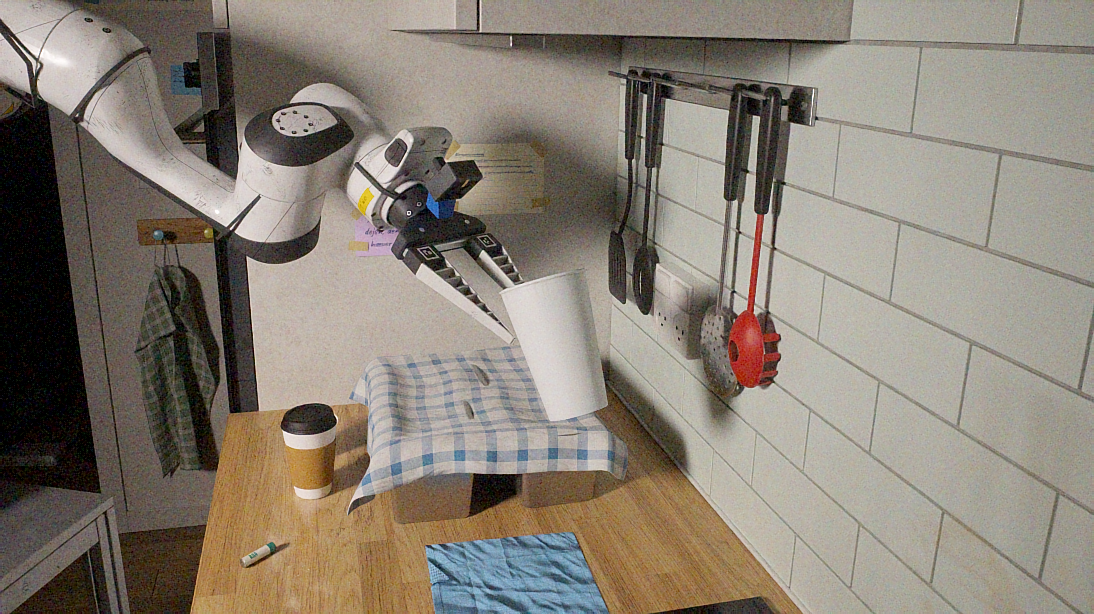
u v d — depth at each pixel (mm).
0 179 6846
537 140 1338
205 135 1224
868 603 788
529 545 1005
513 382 1222
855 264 781
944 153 661
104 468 2598
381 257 1331
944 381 676
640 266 1226
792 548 917
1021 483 603
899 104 709
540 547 1002
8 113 1025
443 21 741
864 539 790
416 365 1263
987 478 636
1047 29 559
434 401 1153
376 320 1356
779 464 934
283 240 981
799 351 883
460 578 942
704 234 1084
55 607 2312
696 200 1101
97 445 2574
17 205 6953
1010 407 610
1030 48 578
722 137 1021
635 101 1244
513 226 1369
